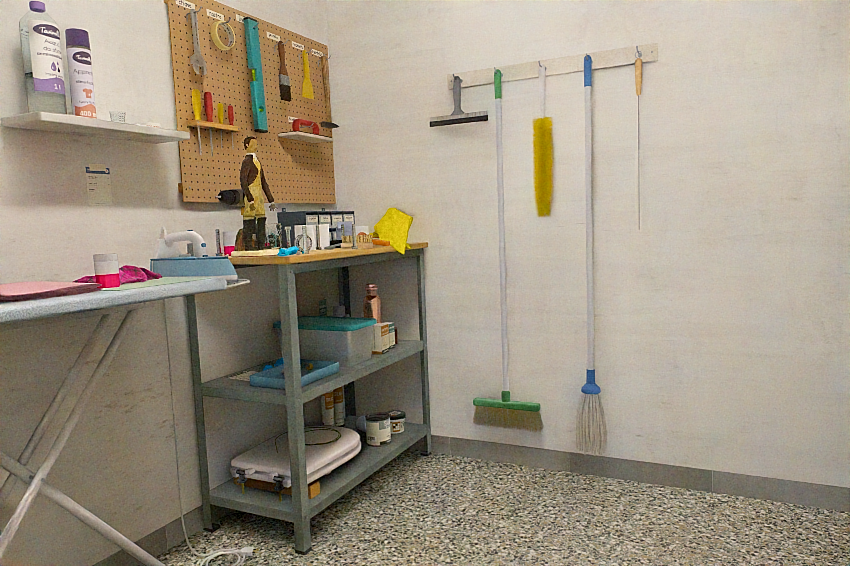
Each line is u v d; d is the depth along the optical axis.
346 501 2.287
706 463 2.250
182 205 2.036
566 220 2.377
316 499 2.015
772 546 1.871
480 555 1.886
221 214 2.191
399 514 2.169
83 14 1.722
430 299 2.668
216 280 1.618
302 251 1.939
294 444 1.892
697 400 2.240
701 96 2.129
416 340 2.687
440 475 2.488
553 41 2.326
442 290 2.639
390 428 2.612
